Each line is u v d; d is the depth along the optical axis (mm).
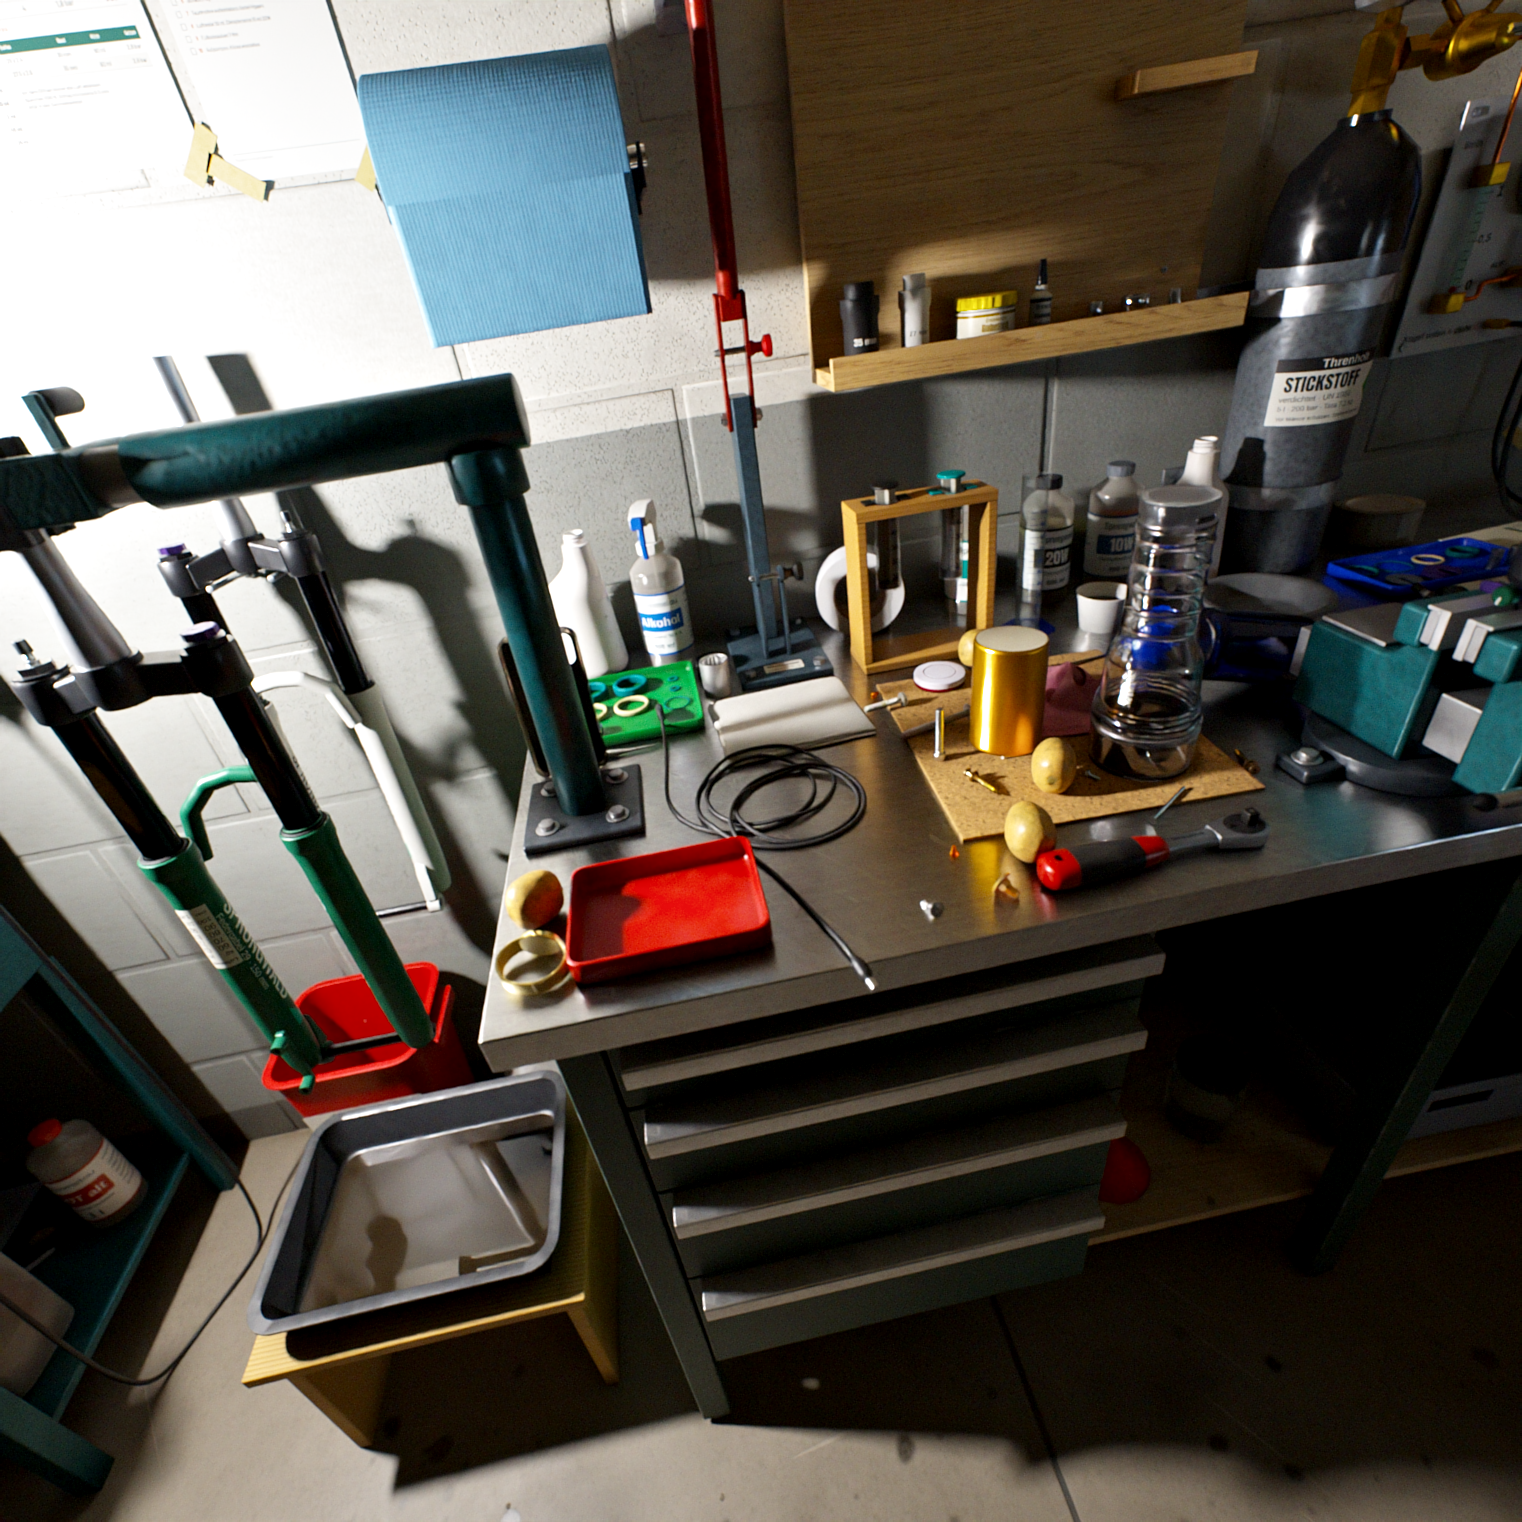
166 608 1019
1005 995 645
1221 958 1295
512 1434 1107
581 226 707
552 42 792
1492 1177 1223
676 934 630
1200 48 844
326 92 785
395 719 1148
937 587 1170
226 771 794
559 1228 979
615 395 971
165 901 1250
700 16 698
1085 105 854
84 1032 1236
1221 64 818
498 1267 948
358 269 864
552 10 781
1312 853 615
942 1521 975
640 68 812
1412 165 831
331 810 1210
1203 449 971
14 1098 1417
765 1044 631
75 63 751
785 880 673
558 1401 1132
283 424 567
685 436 1008
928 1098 763
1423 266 1017
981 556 939
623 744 910
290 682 956
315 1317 929
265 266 851
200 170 801
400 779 1083
